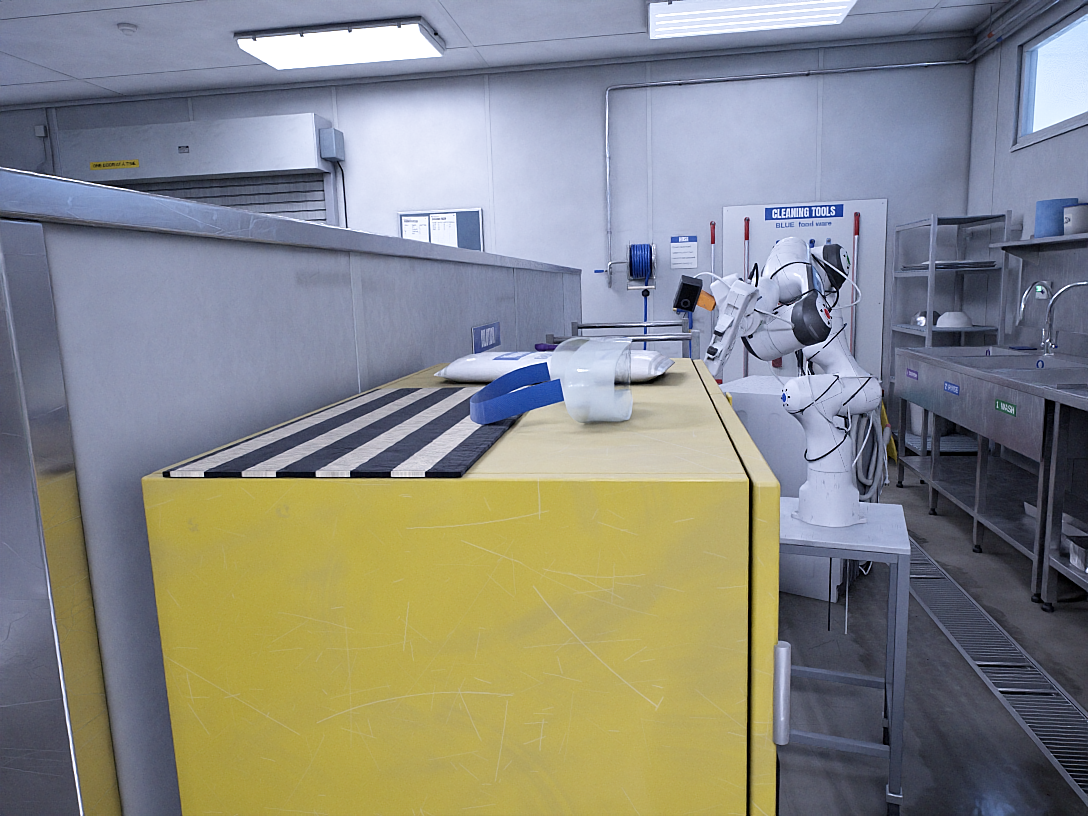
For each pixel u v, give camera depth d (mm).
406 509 529
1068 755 2173
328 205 6066
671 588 511
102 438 561
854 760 2185
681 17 4565
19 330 484
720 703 520
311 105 6041
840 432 1970
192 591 564
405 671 550
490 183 5941
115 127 5955
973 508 3804
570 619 525
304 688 564
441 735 554
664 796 537
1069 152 4139
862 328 5716
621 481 504
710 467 523
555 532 517
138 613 598
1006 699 2473
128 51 5095
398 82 5916
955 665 2691
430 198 6028
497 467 545
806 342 1608
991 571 3517
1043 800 1993
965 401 3783
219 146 5862
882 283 5645
